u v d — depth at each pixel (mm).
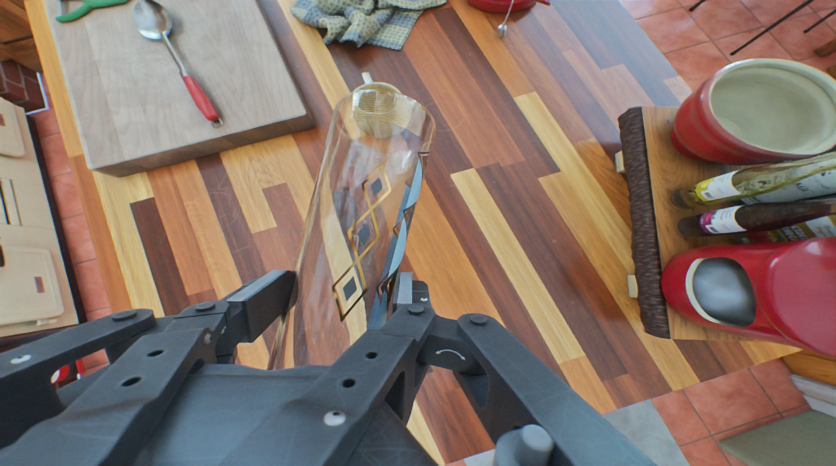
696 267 326
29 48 1404
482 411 70
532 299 422
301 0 532
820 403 1147
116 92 453
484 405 72
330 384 52
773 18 1563
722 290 308
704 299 314
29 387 61
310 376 61
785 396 1198
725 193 302
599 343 408
